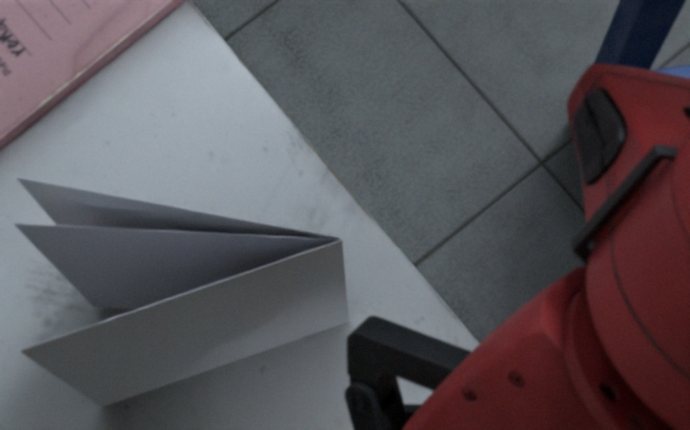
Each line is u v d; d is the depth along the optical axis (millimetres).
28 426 743
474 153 1540
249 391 745
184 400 745
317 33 1574
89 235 598
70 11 780
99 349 617
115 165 774
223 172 772
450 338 749
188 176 772
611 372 446
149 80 784
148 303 737
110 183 772
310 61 1567
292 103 1557
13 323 756
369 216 765
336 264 617
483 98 1556
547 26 1571
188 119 779
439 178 1534
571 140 1543
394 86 1559
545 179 1532
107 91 783
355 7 1580
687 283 394
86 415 744
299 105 1556
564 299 464
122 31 777
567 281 469
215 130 777
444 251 1516
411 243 1519
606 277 424
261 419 742
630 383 417
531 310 462
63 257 642
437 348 516
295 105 1556
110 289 707
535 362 457
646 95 461
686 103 465
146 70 786
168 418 743
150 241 602
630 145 441
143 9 779
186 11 793
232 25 1578
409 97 1555
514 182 1532
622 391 443
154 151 775
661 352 406
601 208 431
